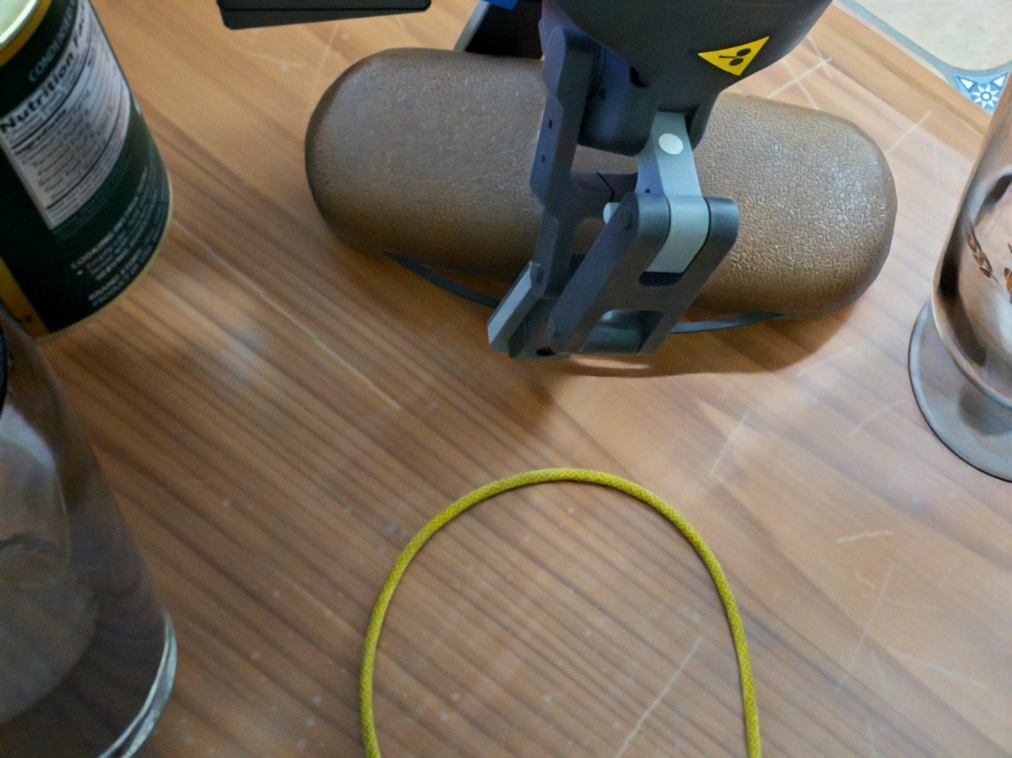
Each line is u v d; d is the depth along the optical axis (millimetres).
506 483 524
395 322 546
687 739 499
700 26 427
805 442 539
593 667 506
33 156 471
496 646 506
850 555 525
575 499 526
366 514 520
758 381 546
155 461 522
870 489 534
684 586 517
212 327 541
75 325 536
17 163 468
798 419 542
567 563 518
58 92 466
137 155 521
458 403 536
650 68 439
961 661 514
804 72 596
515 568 516
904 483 536
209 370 535
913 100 594
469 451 530
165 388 532
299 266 552
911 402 547
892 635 516
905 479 536
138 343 538
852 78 596
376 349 542
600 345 475
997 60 1556
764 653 511
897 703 507
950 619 519
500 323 513
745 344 551
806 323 556
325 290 549
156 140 567
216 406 531
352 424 531
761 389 545
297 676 499
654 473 531
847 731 503
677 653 509
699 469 533
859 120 589
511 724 497
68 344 536
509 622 509
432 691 500
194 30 586
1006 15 1578
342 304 548
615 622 511
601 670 505
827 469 536
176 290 546
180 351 537
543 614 511
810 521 528
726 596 514
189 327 541
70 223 501
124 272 536
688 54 435
